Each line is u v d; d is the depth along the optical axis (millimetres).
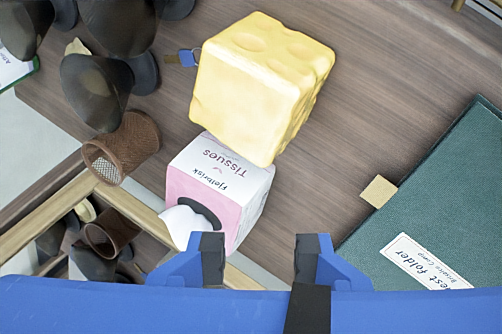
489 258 381
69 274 576
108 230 640
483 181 339
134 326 114
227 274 624
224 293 125
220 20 433
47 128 877
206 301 122
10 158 812
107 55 579
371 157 429
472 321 102
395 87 363
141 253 626
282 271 660
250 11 404
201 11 439
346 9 344
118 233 641
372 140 415
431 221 404
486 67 295
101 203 672
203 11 437
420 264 448
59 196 652
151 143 611
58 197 650
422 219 410
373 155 426
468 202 362
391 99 373
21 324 115
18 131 863
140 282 593
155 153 645
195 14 446
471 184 349
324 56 363
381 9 324
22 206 615
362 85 383
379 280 508
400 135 391
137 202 678
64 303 123
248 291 126
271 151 378
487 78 300
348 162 452
